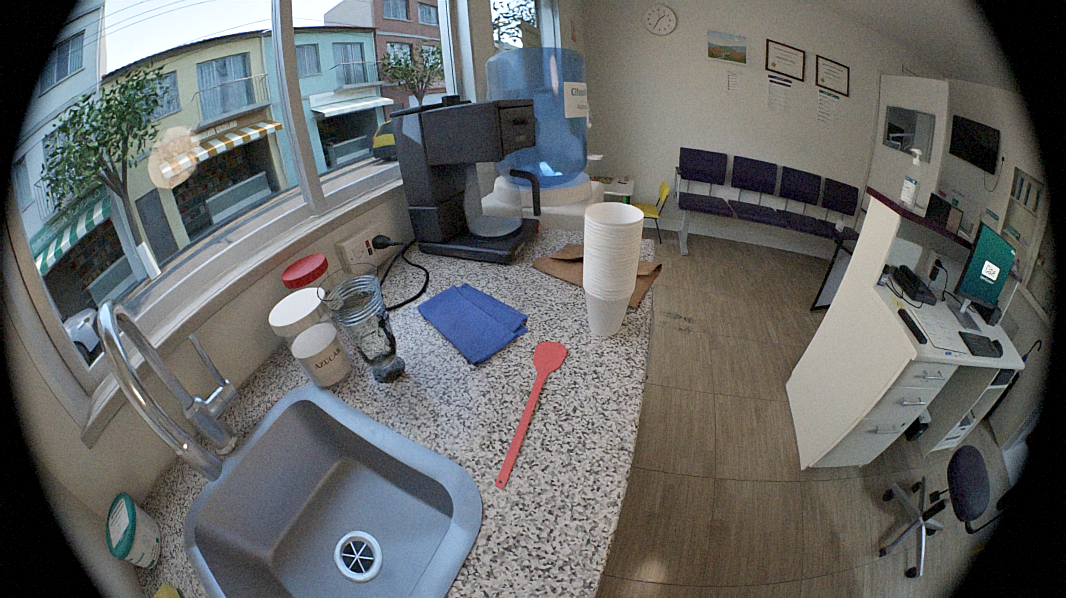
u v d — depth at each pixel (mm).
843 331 766
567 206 748
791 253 2283
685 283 2020
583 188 786
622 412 308
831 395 752
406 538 292
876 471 561
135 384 77
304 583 195
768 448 921
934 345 315
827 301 1542
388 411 323
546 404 328
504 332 421
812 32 1175
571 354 391
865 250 661
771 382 1205
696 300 1847
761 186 2113
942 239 415
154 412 87
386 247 583
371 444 284
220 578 91
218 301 298
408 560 265
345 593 203
